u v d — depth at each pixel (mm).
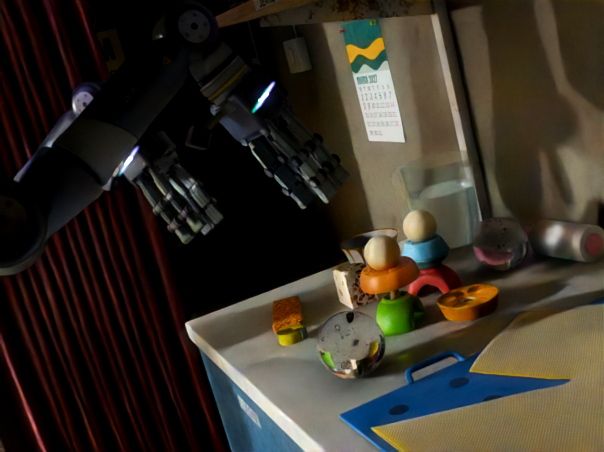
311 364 1010
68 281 1739
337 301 1221
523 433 711
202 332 1246
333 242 2211
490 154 1383
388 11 1322
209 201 1242
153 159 1195
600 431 683
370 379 923
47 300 1732
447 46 1362
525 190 1325
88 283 1754
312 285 1334
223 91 948
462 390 829
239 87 935
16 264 824
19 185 831
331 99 1909
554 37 1142
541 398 763
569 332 883
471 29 1314
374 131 1755
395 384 893
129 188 1787
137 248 1788
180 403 1863
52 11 1654
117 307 1782
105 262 1762
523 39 1204
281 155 1035
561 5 1108
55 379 1748
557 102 1182
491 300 1007
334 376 957
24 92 1654
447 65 1369
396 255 1026
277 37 2089
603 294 984
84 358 1776
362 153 1851
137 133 902
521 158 1306
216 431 1914
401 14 1331
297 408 899
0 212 817
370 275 1030
